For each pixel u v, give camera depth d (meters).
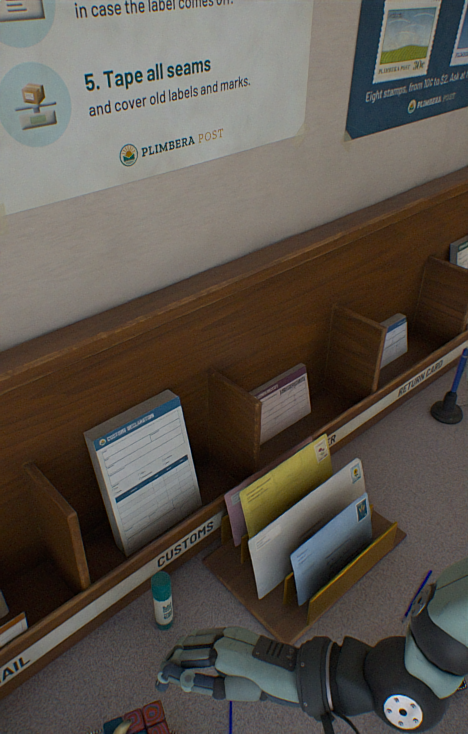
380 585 0.866
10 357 0.662
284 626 0.806
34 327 0.693
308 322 1.059
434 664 0.492
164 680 0.547
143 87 0.653
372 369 1.076
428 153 1.106
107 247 0.713
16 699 0.738
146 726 0.601
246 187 0.827
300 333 1.057
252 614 0.825
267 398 1.043
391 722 0.493
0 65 0.549
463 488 1.019
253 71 0.747
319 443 0.922
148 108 0.668
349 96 0.889
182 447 0.889
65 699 0.738
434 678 0.482
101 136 0.645
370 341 1.053
